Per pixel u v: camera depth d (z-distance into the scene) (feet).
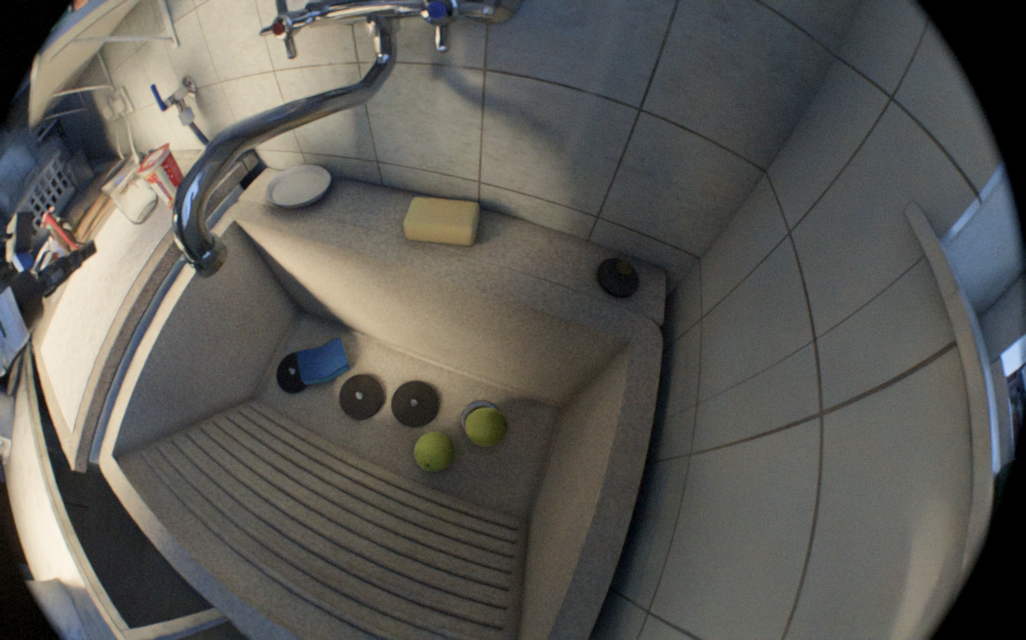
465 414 1.967
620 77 0.727
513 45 0.738
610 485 0.925
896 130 0.200
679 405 1.033
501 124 1.009
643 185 1.027
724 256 0.982
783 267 0.636
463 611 0.981
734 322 0.835
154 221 1.147
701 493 0.709
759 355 0.673
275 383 1.944
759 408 0.612
